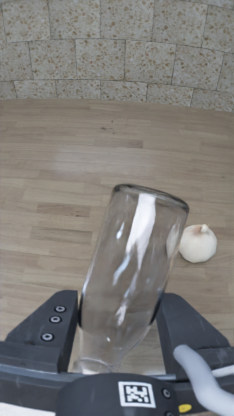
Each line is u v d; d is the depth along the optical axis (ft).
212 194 1.607
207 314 1.170
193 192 1.614
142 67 1.937
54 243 1.392
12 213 1.497
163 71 1.946
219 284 1.263
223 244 1.401
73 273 1.295
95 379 0.328
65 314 0.552
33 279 1.266
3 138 1.890
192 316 0.554
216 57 1.792
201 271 1.308
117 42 1.791
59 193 1.590
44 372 0.383
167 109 2.127
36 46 1.831
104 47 1.829
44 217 1.487
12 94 2.180
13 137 1.895
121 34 1.738
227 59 1.789
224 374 0.386
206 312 1.177
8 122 2.008
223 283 1.265
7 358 0.379
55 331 0.493
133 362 1.037
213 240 1.268
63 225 1.460
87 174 1.682
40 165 1.724
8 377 0.353
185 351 0.186
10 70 1.995
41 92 2.162
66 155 1.781
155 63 1.900
